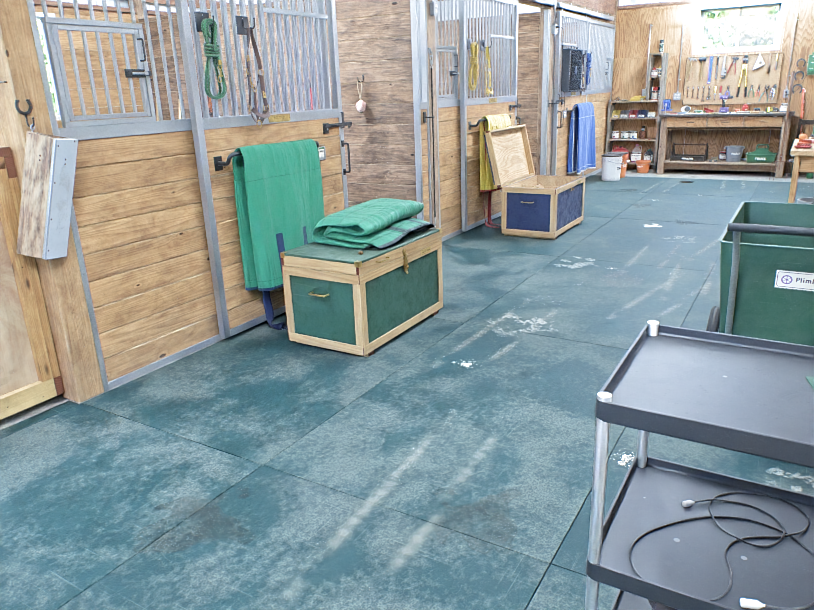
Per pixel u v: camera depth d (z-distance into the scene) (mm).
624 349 3597
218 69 3701
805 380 1259
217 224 3732
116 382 3366
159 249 3495
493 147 6180
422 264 4010
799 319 2508
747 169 9587
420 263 3986
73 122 3001
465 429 2821
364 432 2827
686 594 1182
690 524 1400
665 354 1402
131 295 3384
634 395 1225
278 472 2552
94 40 6848
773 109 9489
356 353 3588
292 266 3650
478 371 3389
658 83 10365
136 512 2338
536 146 8506
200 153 3558
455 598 1891
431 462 2582
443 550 2089
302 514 2293
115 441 2829
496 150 6365
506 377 3307
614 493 2345
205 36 3433
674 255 5472
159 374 3499
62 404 3193
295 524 2241
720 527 1378
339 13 5925
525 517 2233
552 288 4714
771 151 9835
